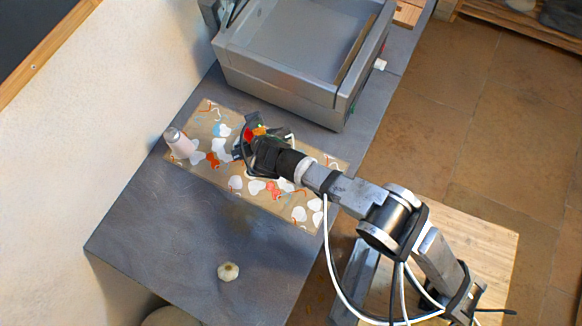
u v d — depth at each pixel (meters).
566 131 1.839
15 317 0.709
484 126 1.867
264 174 0.616
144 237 0.820
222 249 0.803
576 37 1.933
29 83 0.530
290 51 0.861
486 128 1.862
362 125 0.915
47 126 0.593
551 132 1.841
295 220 0.823
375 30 0.784
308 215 0.827
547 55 2.035
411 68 2.027
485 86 1.964
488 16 2.008
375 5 0.831
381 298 0.747
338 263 1.621
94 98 0.664
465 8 2.036
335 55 0.852
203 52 0.944
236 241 0.810
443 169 1.781
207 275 0.782
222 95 0.965
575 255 1.595
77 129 0.658
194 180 0.871
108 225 0.834
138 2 0.661
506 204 1.700
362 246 1.501
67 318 0.883
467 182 1.750
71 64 0.585
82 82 0.622
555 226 1.651
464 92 1.953
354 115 0.927
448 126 1.875
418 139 1.851
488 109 1.906
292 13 0.909
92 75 0.636
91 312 0.979
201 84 0.981
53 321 0.834
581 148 1.800
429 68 2.023
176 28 0.798
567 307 1.512
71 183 0.702
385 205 0.491
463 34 2.112
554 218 1.665
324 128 0.915
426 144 1.838
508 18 2.009
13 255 0.639
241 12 0.818
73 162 0.683
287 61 0.850
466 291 0.594
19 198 0.601
